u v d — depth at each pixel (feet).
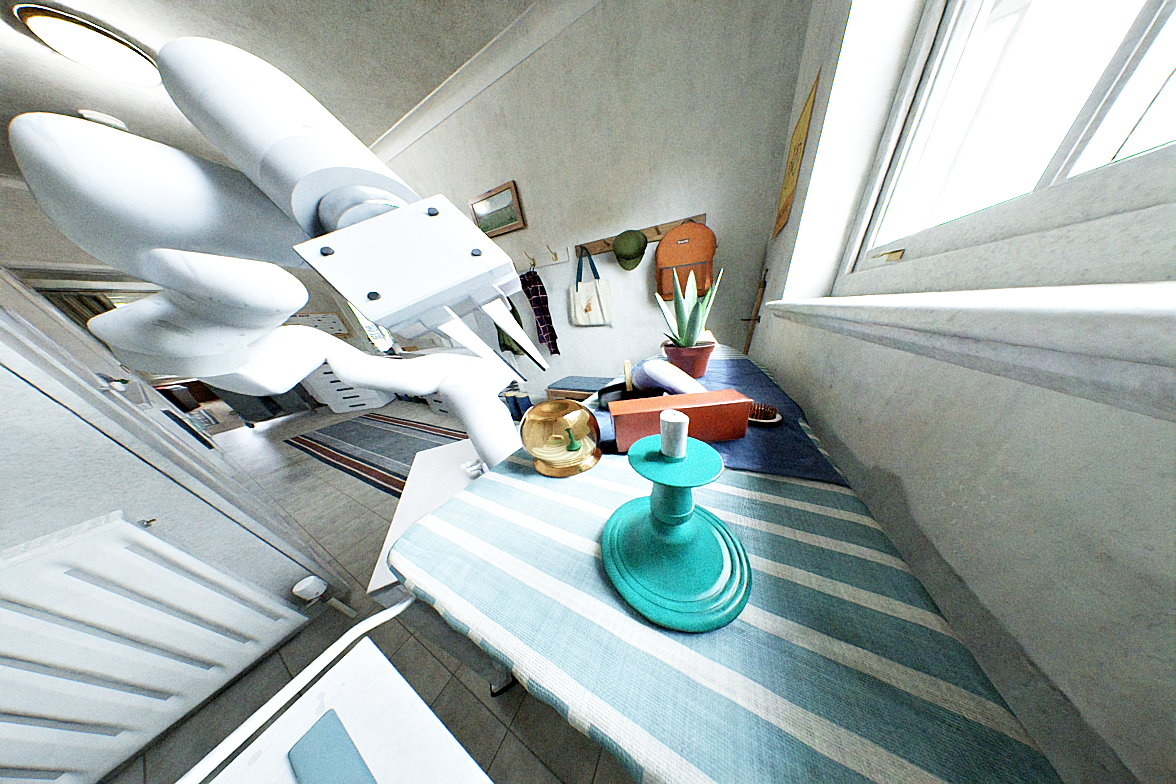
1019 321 0.376
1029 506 0.444
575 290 5.184
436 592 0.530
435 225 0.457
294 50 3.581
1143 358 0.267
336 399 8.967
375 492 4.439
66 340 4.795
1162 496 0.318
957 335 0.483
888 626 0.410
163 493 1.729
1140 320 0.270
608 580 0.519
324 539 3.502
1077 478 0.391
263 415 8.569
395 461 5.422
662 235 4.162
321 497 4.439
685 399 0.929
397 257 0.437
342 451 6.133
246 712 1.917
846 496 0.680
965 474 0.558
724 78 3.084
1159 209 0.565
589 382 5.762
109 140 0.395
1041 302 0.373
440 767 0.341
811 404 1.439
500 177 4.884
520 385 7.894
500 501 0.775
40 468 1.400
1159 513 0.319
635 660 0.397
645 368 1.263
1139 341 0.267
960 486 0.565
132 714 1.488
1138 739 0.315
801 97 2.569
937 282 1.127
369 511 3.975
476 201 5.290
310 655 2.227
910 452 0.712
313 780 0.334
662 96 3.389
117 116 4.315
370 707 0.401
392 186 0.456
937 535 0.606
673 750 0.315
